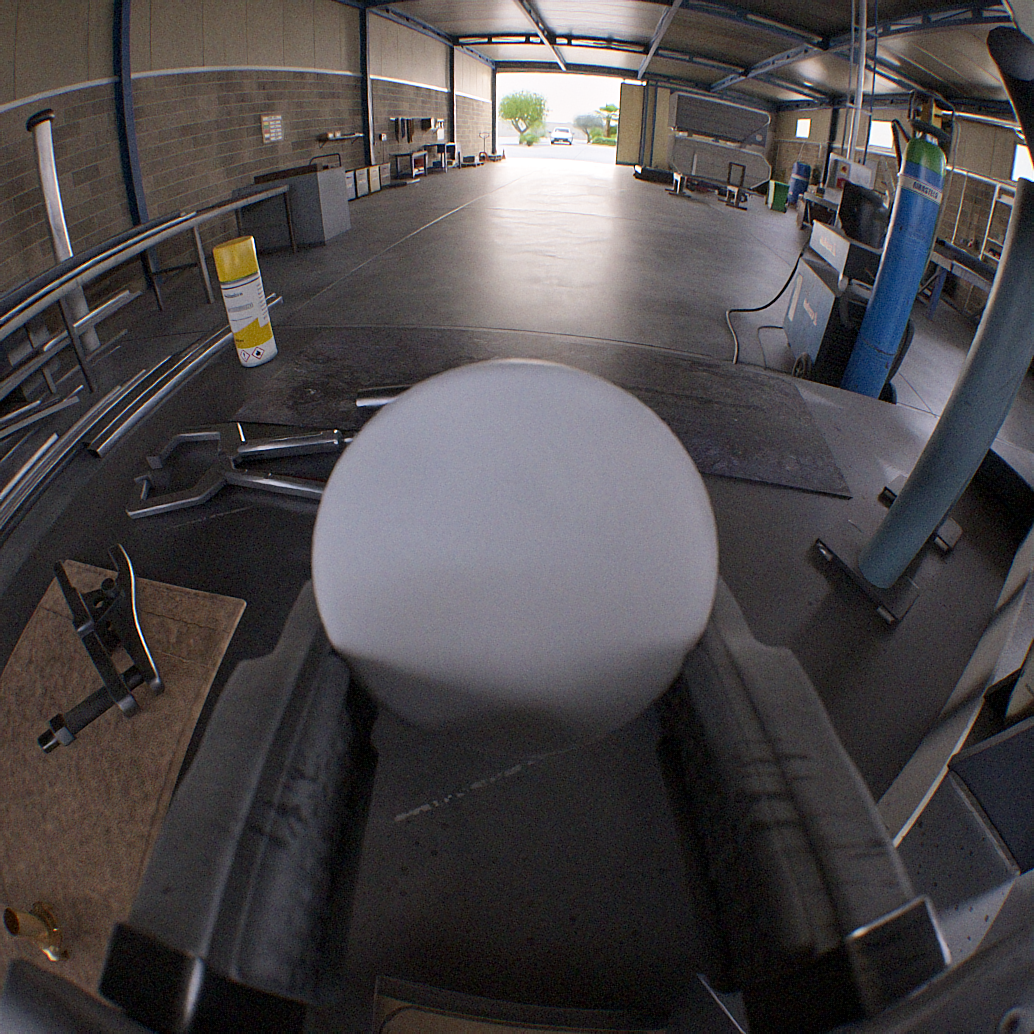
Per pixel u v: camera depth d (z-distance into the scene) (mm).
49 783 210
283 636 70
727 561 402
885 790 239
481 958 189
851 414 603
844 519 430
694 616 67
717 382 631
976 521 442
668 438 64
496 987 175
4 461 1783
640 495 65
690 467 65
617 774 275
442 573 66
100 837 195
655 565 66
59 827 187
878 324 1546
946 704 272
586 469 65
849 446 541
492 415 64
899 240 1273
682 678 75
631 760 281
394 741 289
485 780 273
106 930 145
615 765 279
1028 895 119
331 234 4452
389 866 229
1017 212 136
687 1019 150
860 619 351
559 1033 143
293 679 60
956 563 392
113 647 302
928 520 300
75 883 161
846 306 1684
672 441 65
